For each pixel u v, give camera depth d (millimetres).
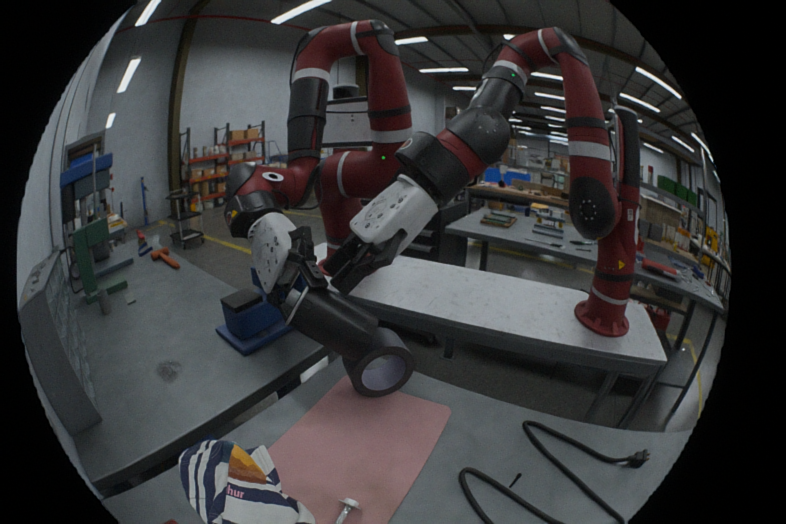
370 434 436
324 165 819
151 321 706
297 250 469
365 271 407
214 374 547
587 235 520
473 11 7147
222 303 645
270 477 338
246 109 8385
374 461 385
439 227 1746
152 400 435
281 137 9963
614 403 1304
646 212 5248
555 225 1685
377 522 281
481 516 268
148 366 528
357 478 354
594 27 4435
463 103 22976
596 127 413
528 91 18250
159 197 6815
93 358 488
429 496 321
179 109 5950
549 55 439
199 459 333
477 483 331
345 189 819
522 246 1404
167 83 5637
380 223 389
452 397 512
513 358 1939
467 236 1569
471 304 808
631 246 551
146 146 5926
